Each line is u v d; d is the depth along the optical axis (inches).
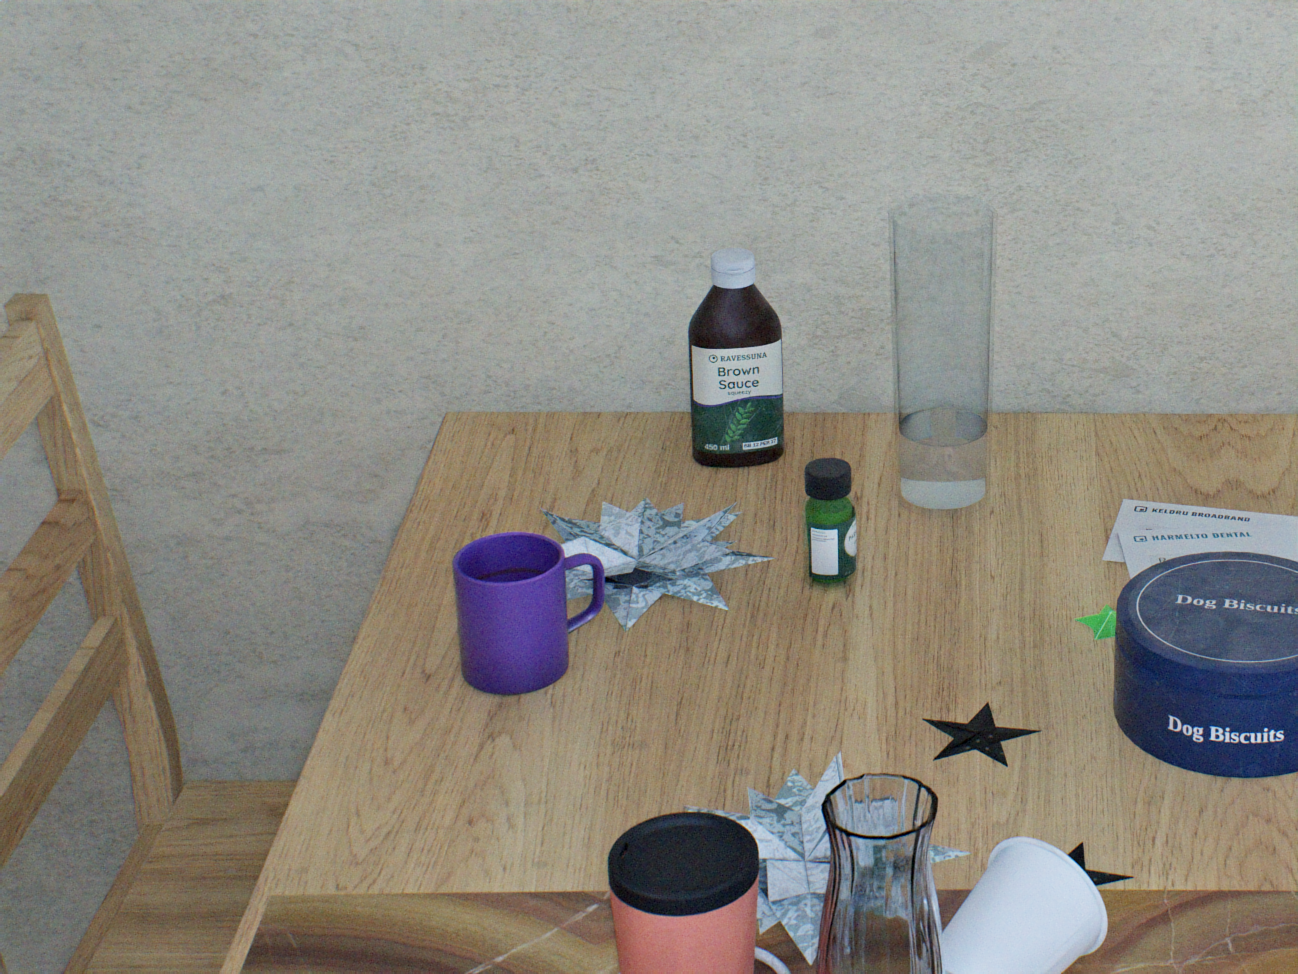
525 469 98.05
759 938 73.88
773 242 101.54
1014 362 103.44
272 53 98.68
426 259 101.69
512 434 100.51
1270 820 78.96
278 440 104.40
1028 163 100.44
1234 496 96.55
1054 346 103.21
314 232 101.26
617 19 98.28
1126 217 101.27
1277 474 98.07
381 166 100.31
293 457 104.68
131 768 100.41
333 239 101.36
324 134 99.84
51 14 98.12
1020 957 69.66
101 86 99.12
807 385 103.73
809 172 100.51
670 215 101.10
